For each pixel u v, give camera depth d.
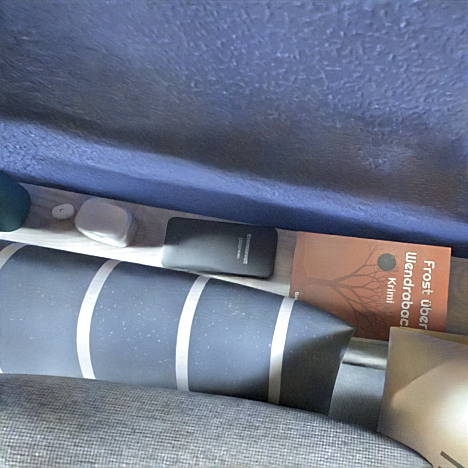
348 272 0.635
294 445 0.443
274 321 0.491
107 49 0.420
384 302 0.626
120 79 0.455
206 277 0.531
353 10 0.335
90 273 0.514
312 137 0.483
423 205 0.581
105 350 0.503
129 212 0.650
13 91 0.512
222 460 0.438
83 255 0.537
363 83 0.398
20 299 0.500
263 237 0.651
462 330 0.641
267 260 0.644
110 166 0.632
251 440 0.445
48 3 0.388
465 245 0.676
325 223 0.683
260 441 0.444
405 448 0.447
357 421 0.812
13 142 0.621
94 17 0.390
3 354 0.520
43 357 0.517
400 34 0.347
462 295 0.652
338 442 0.446
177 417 0.454
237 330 0.491
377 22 0.341
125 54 0.421
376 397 0.821
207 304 0.499
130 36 0.400
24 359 0.522
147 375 0.516
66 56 0.441
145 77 0.444
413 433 0.556
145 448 0.440
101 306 0.498
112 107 0.501
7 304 0.500
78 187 0.720
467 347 0.557
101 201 0.650
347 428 0.460
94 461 0.439
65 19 0.399
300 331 0.487
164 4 0.362
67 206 0.664
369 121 0.443
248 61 0.398
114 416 0.450
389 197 0.576
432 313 0.623
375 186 0.556
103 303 0.499
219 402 0.472
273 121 0.469
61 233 0.667
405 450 0.444
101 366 0.513
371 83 0.397
